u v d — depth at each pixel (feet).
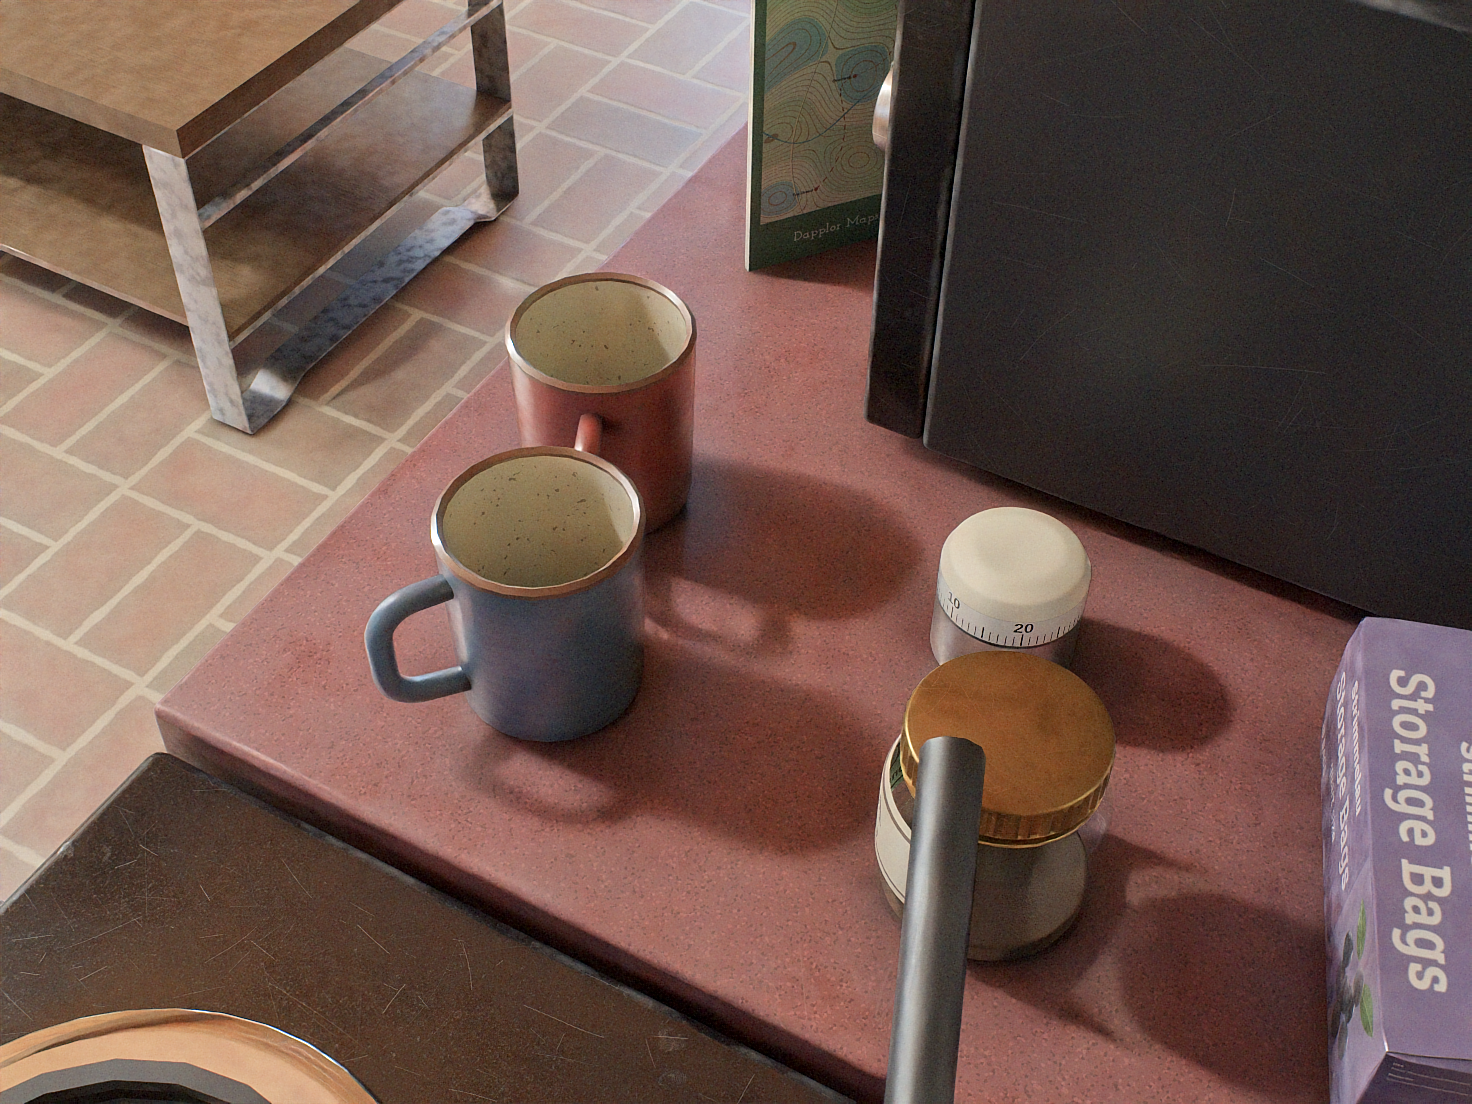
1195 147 2.205
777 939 2.206
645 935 2.207
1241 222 2.240
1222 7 2.073
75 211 7.448
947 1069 1.708
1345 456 2.388
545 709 2.344
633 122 8.947
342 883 2.300
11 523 6.917
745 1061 2.134
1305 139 2.126
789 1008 2.140
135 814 2.371
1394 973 1.943
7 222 7.387
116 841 2.341
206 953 2.226
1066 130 2.280
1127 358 2.463
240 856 2.327
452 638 2.373
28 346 7.663
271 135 7.864
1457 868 2.040
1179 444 2.514
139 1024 2.143
